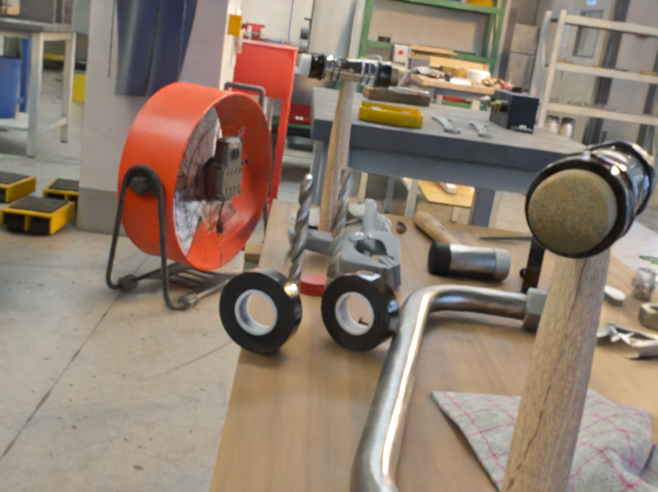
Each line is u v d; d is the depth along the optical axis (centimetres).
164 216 272.3
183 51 334.9
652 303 106.9
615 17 767.5
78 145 573.5
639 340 90.0
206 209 313.0
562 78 869.4
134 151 273.5
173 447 196.0
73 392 215.9
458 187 431.2
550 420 31.7
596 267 30.5
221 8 342.3
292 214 127.8
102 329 259.9
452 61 492.3
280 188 525.8
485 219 223.9
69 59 559.8
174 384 229.0
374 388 68.5
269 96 418.8
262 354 72.2
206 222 316.6
